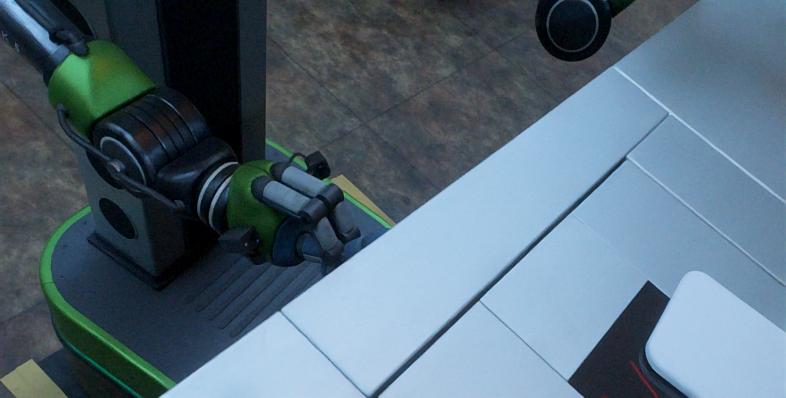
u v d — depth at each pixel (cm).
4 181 131.7
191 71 82.6
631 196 48.5
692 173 52.6
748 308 44.3
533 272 41.3
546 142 48.9
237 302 102.6
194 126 59.3
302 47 180.9
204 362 95.8
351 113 173.0
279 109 165.6
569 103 52.5
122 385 99.7
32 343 116.6
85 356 100.3
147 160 56.1
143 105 57.5
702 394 39.0
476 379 35.7
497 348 37.3
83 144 57.0
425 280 38.4
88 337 94.0
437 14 209.7
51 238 99.1
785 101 63.6
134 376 94.7
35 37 56.2
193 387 30.8
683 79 60.0
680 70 60.7
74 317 93.8
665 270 45.2
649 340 40.4
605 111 53.5
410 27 201.5
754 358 41.8
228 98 91.9
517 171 46.2
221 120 93.0
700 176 52.7
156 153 56.6
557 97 206.0
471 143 181.5
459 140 180.7
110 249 100.1
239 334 99.8
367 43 190.8
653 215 48.1
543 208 44.9
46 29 56.1
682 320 41.6
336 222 54.8
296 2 190.5
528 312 39.4
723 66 63.6
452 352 36.2
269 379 32.1
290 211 52.8
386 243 39.0
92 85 55.8
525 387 36.4
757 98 62.3
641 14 252.0
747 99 61.6
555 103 204.0
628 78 57.4
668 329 40.9
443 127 181.5
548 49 86.9
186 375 94.0
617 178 49.1
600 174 48.9
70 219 101.7
